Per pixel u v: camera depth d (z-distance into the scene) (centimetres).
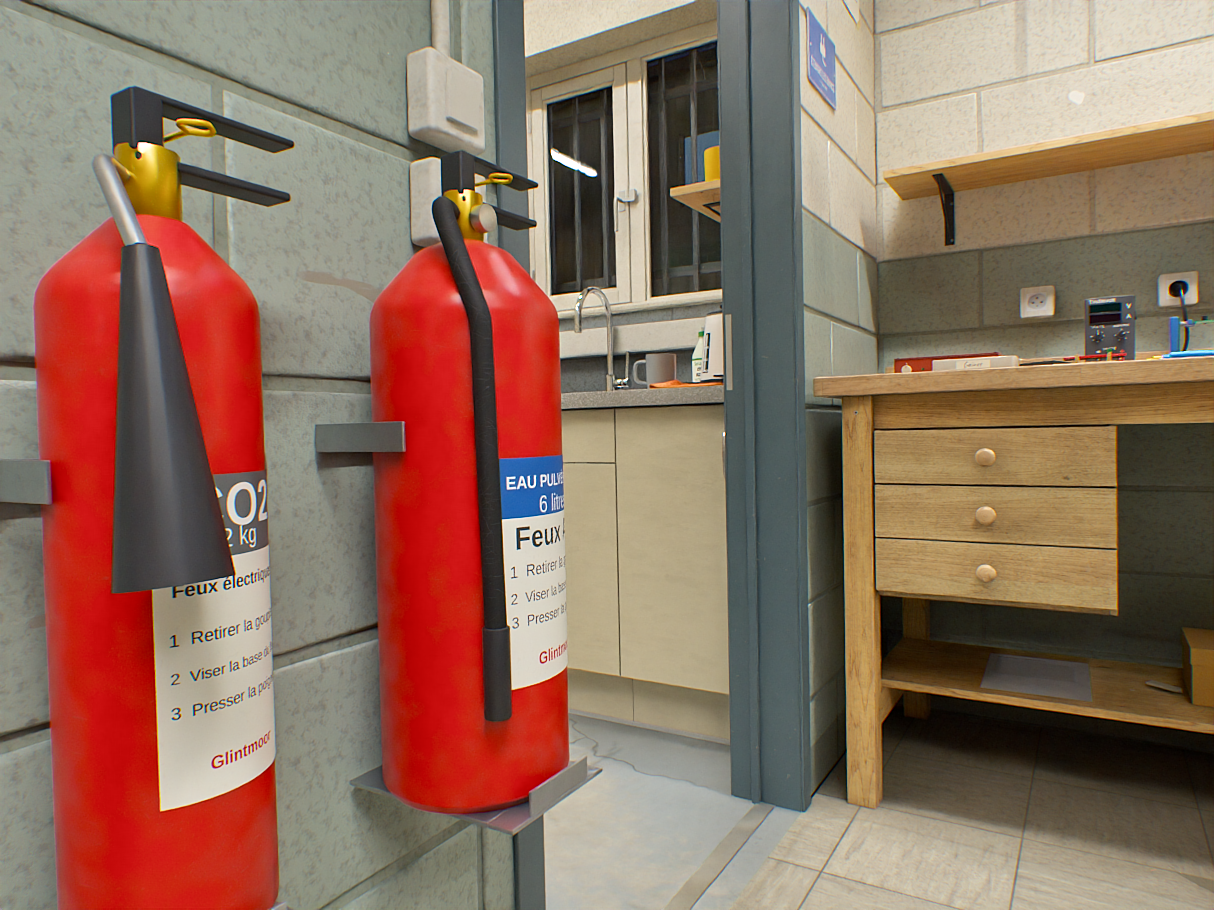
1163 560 193.3
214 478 42.0
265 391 59.0
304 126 61.9
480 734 57.8
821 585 178.6
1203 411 136.0
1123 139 176.9
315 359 62.7
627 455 206.1
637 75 278.8
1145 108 192.0
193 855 41.4
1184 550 191.1
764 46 163.5
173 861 40.9
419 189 70.1
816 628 174.9
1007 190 208.1
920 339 220.5
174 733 40.7
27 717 45.5
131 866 40.2
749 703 170.3
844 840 153.4
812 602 173.3
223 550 37.5
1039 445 147.4
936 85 216.1
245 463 44.0
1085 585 144.3
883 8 222.5
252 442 44.7
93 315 39.4
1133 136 175.2
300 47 61.6
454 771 57.7
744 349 166.8
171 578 35.3
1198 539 189.6
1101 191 197.3
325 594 63.3
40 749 46.2
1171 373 134.2
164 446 36.2
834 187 188.8
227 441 42.8
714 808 167.5
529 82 302.7
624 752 197.7
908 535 160.0
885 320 225.1
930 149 217.5
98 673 39.9
